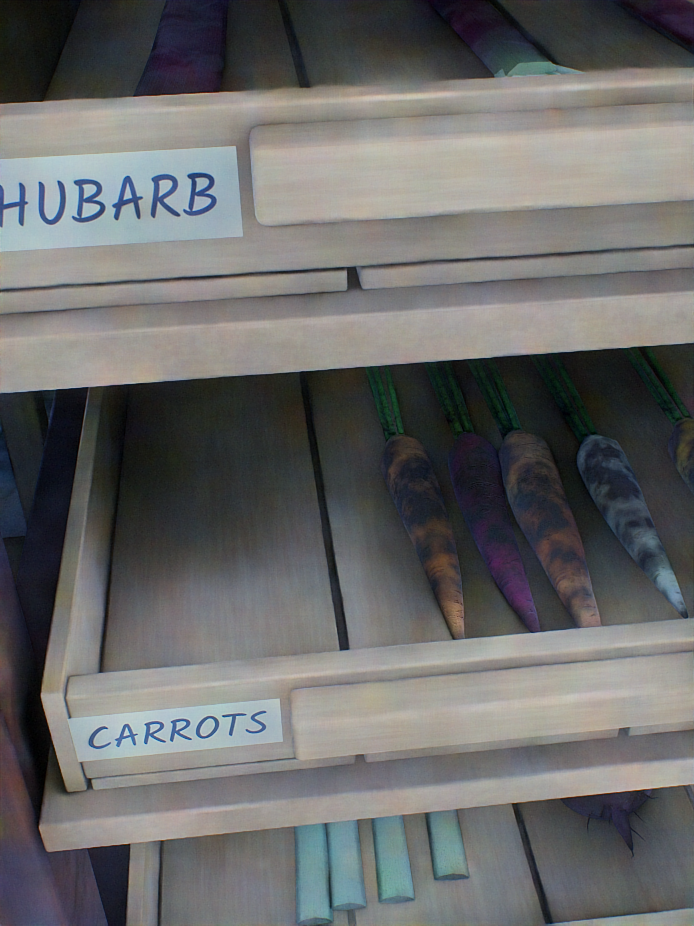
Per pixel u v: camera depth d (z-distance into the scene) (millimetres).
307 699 404
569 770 438
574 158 274
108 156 280
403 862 637
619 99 287
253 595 516
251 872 638
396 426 604
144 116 276
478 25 453
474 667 415
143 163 283
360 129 273
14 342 294
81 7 574
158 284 305
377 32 521
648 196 283
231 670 410
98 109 275
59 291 302
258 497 578
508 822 663
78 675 410
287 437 624
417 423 634
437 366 668
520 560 508
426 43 503
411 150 268
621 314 310
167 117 277
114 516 573
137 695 404
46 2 485
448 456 575
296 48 519
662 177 280
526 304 305
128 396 677
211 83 415
